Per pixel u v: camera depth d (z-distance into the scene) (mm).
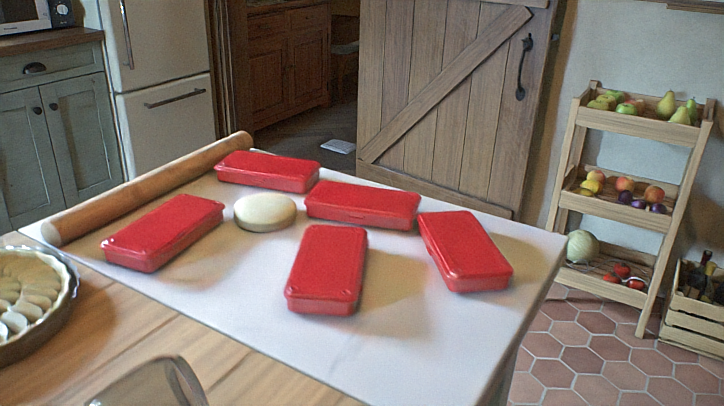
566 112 2276
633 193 2194
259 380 652
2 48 2190
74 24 2563
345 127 4153
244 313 761
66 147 2577
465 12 2214
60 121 2519
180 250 883
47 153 2506
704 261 2102
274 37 3765
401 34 2440
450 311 779
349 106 4620
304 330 733
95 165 2743
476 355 701
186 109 3044
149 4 2671
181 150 3090
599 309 2270
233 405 617
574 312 2247
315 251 841
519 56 2134
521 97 2181
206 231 940
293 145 3794
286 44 3889
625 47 2073
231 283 822
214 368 667
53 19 2477
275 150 3703
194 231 908
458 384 656
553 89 2268
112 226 959
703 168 2088
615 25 2063
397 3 2400
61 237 876
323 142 3862
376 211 966
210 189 1100
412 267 875
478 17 2188
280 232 959
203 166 1137
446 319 763
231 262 872
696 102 2019
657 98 2054
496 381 697
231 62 3182
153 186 1029
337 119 4312
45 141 2483
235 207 979
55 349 686
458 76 2307
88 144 2680
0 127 2308
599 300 2324
